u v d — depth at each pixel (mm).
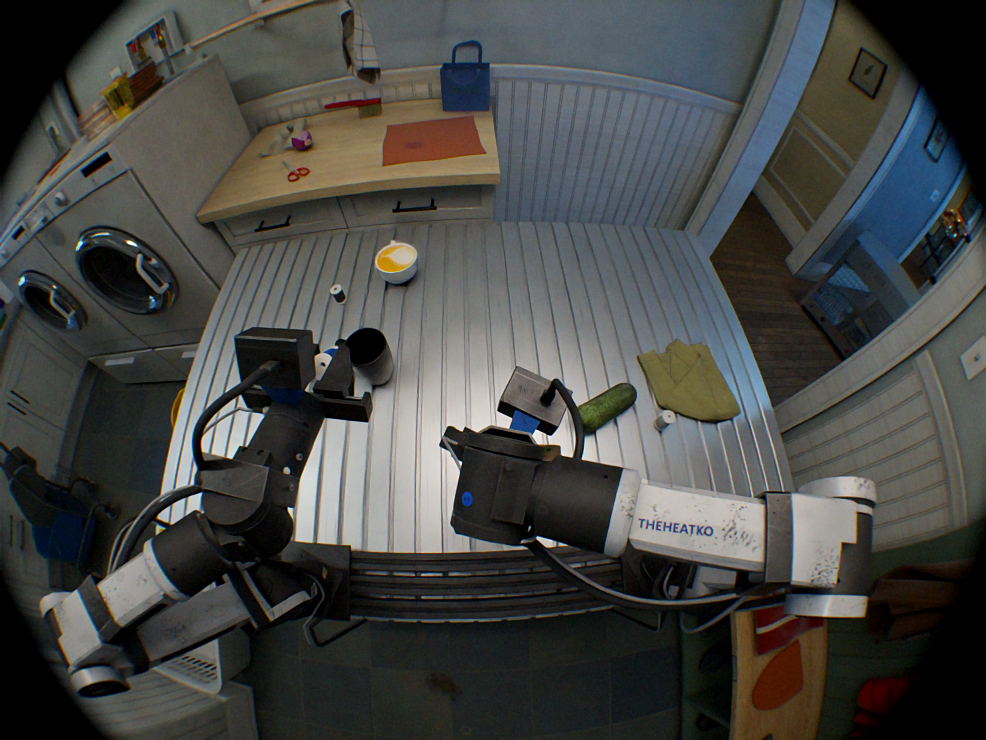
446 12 810
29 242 505
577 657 1073
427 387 690
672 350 725
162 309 955
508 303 799
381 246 870
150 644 193
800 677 601
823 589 131
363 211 979
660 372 703
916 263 2438
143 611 155
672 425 655
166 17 466
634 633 1105
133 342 1180
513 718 964
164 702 571
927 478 447
